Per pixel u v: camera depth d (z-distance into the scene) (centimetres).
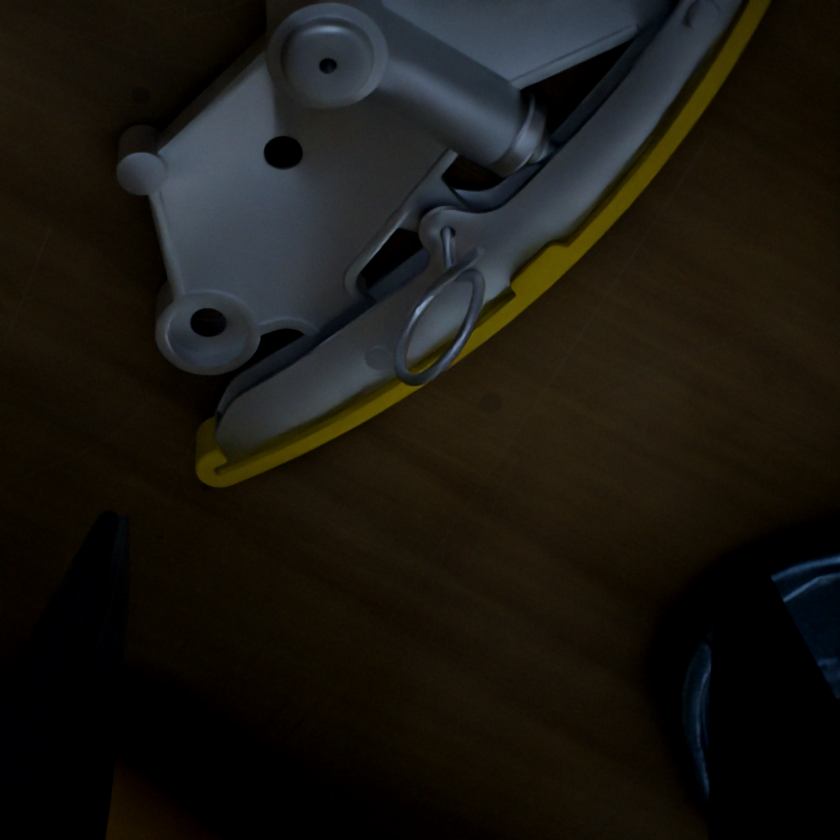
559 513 33.9
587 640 35.7
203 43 29.0
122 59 29.2
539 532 34.2
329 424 31.8
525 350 31.9
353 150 29.0
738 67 28.7
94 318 32.0
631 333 31.6
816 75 28.7
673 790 37.9
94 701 19.0
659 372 32.0
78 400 33.1
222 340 31.6
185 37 28.9
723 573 34.6
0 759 17.3
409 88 27.7
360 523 34.3
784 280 30.9
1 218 31.0
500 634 35.7
